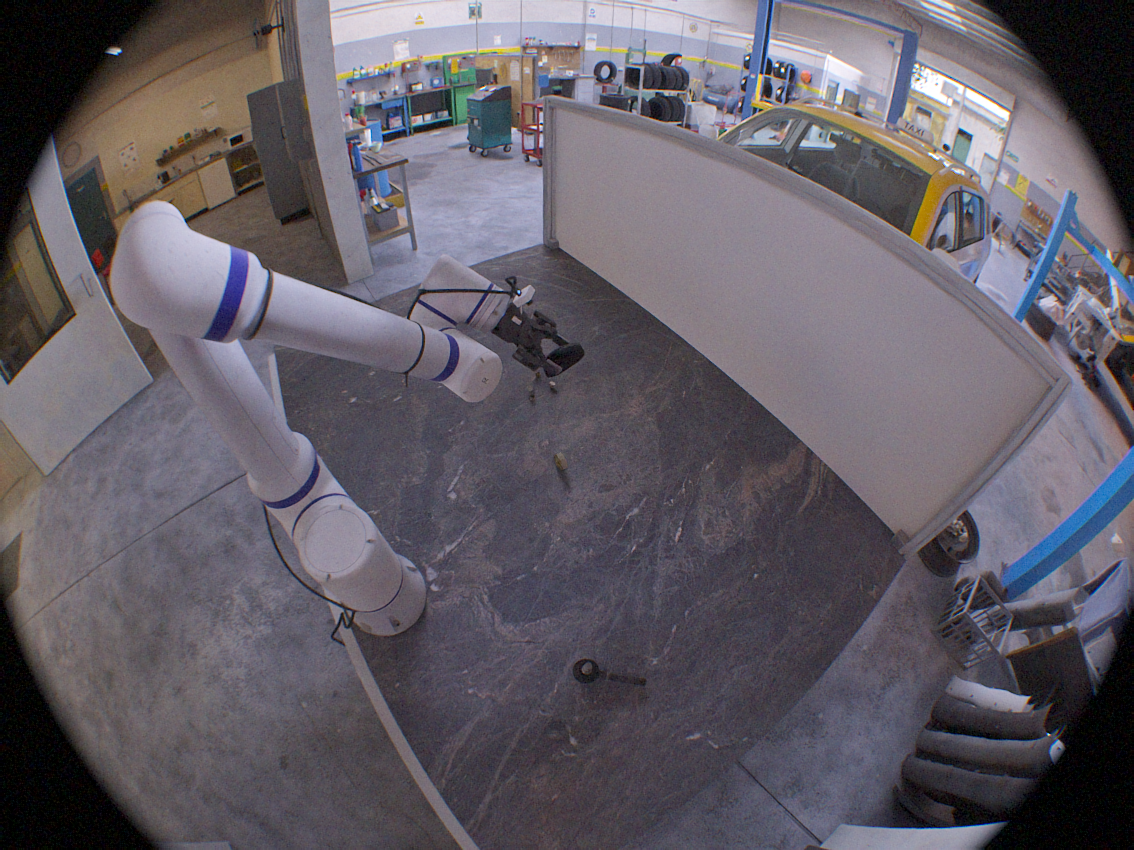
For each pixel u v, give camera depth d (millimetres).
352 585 670
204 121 4391
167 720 1064
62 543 1459
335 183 2591
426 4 5316
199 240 318
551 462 1163
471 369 751
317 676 1405
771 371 1230
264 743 1156
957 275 605
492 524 1040
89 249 3973
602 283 1727
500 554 991
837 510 1070
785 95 8259
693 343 1479
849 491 1110
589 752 704
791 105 2216
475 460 1159
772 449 1206
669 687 794
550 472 1143
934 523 842
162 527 1728
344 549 680
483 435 1214
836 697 1375
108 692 1006
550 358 942
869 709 1311
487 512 1061
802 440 1225
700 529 1042
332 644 1507
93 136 2729
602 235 1626
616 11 7323
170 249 282
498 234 3734
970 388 689
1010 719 640
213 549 1704
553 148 1580
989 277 4640
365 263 3200
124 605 1370
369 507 1051
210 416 529
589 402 1304
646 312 1607
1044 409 500
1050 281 6057
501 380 1354
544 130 1522
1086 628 936
